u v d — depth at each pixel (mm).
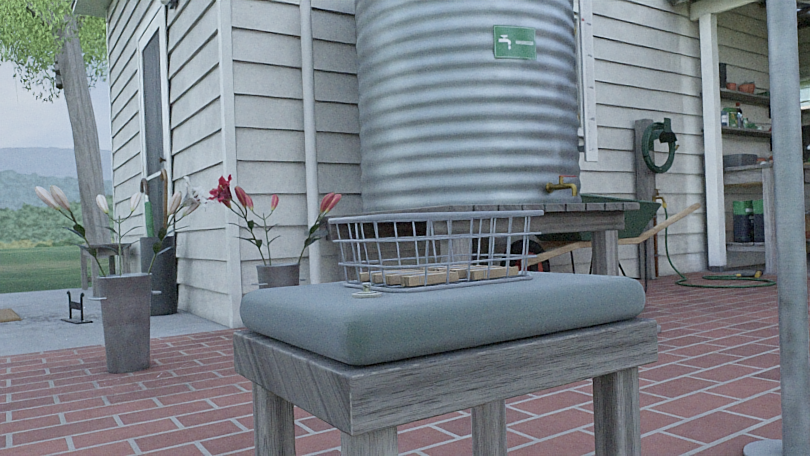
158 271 3700
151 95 4901
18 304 4720
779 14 1118
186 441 1396
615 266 2971
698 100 5371
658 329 2495
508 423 1437
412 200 2679
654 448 1241
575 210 2715
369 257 3537
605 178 4669
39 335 3086
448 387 538
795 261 1116
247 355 690
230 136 3090
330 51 3421
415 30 2647
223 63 3076
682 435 1308
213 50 3237
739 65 5729
